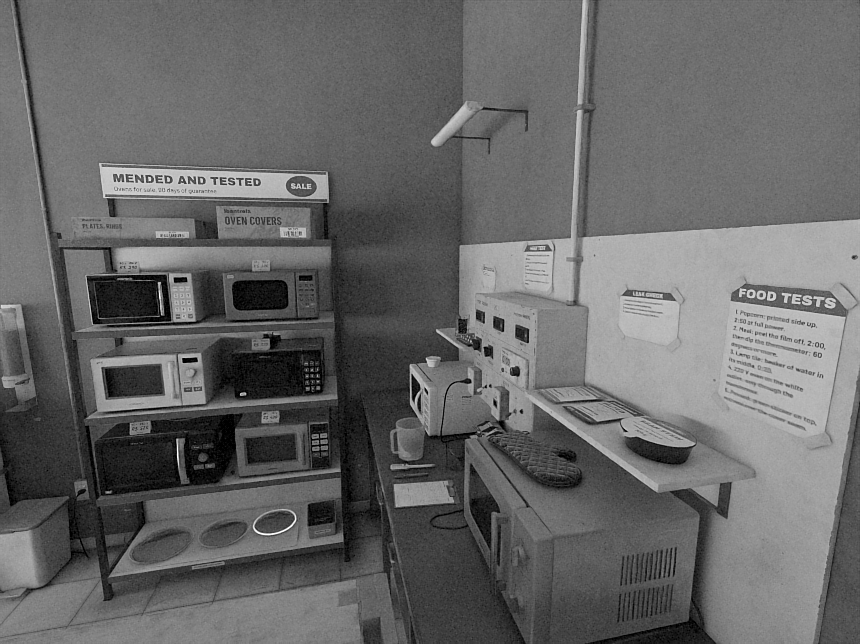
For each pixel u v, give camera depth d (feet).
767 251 2.699
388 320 9.010
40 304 7.548
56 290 7.523
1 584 7.230
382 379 9.188
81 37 7.075
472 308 8.403
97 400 6.702
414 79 8.358
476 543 4.231
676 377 3.460
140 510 8.385
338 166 8.298
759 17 2.739
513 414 5.154
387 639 3.136
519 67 6.087
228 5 7.467
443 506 4.930
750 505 2.882
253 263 7.264
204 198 7.799
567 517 3.007
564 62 4.956
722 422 3.065
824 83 2.400
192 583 7.488
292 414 7.940
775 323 2.662
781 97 2.628
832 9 2.347
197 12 7.382
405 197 8.682
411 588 3.726
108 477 6.829
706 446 3.182
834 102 2.357
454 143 8.730
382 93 8.266
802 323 2.509
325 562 7.982
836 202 2.367
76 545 8.301
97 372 6.639
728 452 3.028
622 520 2.970
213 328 6.811
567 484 3.349
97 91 7.241
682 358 3.392
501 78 6.713
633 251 3.888
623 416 3.681
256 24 7.608
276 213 6.889
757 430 2.812
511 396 5.190
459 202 8.949
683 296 3.357
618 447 3.173
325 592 3.699
